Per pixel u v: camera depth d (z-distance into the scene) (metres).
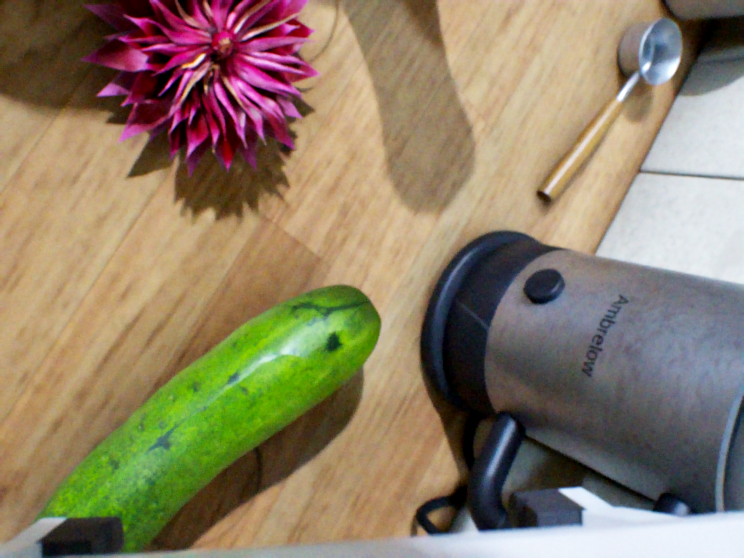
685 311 0.234
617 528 0.073
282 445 0.293
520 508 0.119
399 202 0.306
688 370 0.220
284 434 0.292
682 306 0.237
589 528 0.074
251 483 0.287
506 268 0.305
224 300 0.261
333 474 0.315
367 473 0.329
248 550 0.072
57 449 0.232
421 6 0.291
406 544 0.070
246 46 0.222
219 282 0.258
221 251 0.256
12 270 0.212
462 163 0.326
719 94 0.405
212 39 0.212
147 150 0.231
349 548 0.070
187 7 0.214
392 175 0.300
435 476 0.361
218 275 0.257
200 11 0.214
